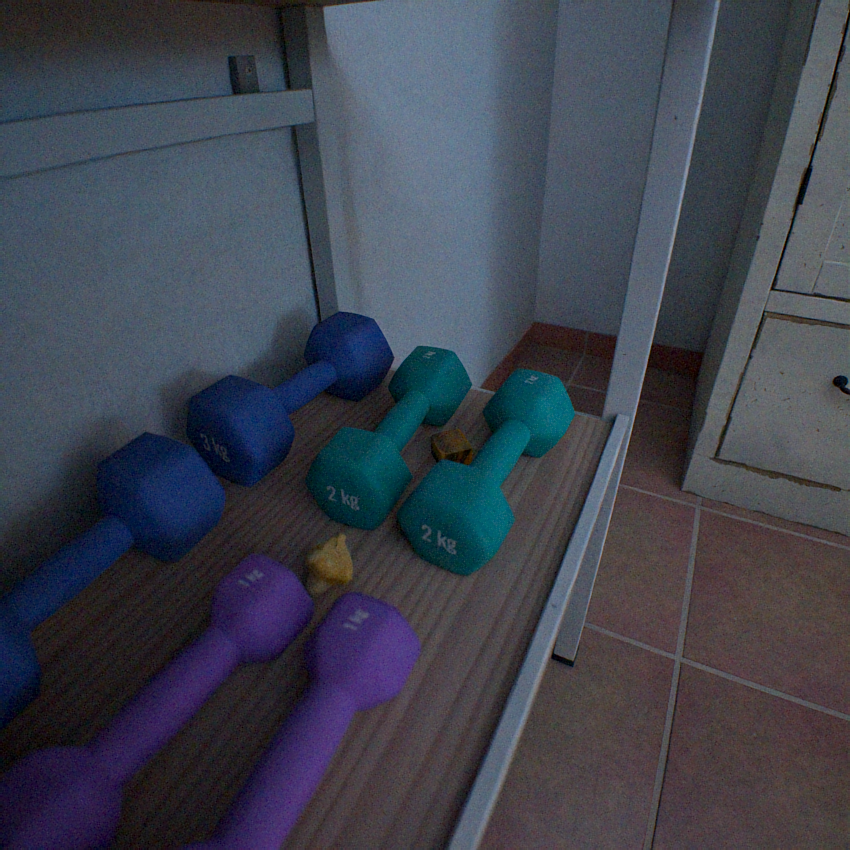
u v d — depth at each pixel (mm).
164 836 238
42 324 358
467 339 1123
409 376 495
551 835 577
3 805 201
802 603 823
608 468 446
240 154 479
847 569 874
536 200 1333
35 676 276
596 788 617
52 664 315
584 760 646
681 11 336
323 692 260
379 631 275
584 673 745
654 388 1398
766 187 794
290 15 463
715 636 784
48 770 214
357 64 592
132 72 368
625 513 1014
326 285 608
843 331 778
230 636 289
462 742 276
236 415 414
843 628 779
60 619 343
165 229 429
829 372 816
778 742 647
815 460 896
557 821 589
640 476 1103
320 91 500
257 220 518
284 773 228
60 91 329
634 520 997
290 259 576
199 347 492
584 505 410
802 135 683
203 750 274
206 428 430
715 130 1135
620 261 1382
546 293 1526
